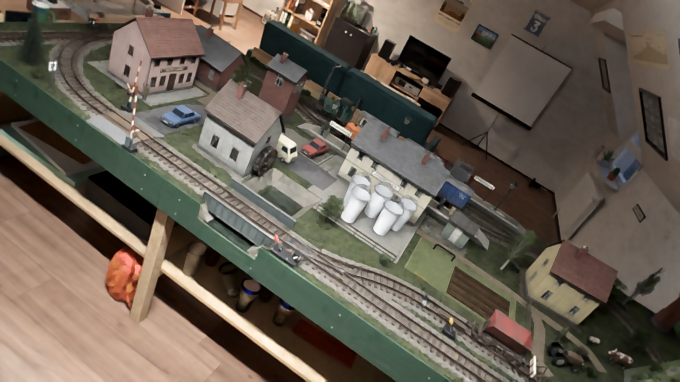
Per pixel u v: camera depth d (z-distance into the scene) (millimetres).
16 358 1593
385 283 1560
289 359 1723
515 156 6617
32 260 1945
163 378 1786
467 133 6782
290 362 1713
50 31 1943
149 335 1912
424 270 1746
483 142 6733
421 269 1743
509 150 6622
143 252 1829
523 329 1512
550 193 6584
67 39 1979
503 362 1491
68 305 1854
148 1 5408
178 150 1663
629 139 4984
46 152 1976
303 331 1859
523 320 1769
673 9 2376
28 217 2121
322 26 6797
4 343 1615
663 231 3128
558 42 5886
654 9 2740
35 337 1685
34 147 1993
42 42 1685
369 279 1518
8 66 1612
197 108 1998
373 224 1858
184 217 1510
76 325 1800
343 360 1820
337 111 2520
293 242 1517
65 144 2069
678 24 2343
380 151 1962
